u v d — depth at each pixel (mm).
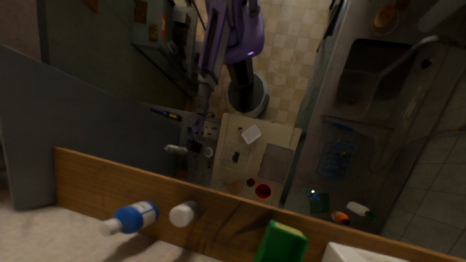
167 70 1214
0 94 295
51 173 397
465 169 485
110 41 799
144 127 647
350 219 838
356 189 805
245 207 325
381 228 734
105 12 747
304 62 1422
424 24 622
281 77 1481
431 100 641
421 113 670
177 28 1105
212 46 576
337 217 783
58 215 385
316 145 794
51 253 276
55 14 598
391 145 731
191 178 954
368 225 796
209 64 593
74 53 679
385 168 744
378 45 680
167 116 857
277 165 737
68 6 625
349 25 664
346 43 679
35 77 331
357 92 880
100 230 268
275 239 326
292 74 1459
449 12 602
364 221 828
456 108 554
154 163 764
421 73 656
